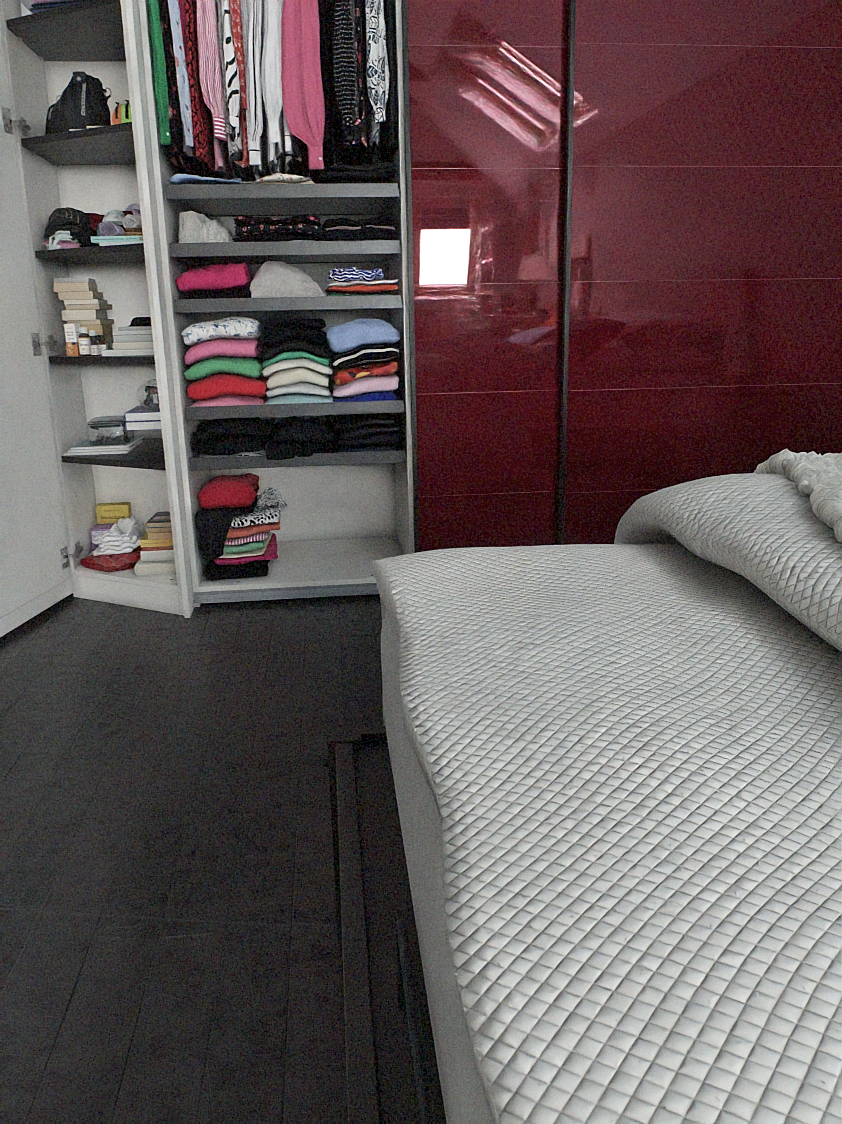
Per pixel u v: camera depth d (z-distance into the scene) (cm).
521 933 48.1
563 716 70.6
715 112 265.4
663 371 285.0
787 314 284.5
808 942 45.0
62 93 280.1
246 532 298.3
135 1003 125.6
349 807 112.1
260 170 284.0
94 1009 124.6
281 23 254.4
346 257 296.5
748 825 55.3
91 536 327.6
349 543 345.3
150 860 158.8
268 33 255.3
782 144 270.1
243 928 140.7
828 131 270.6
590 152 264.5
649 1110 36.8
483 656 84.9
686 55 260.2
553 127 265.2
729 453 295.0
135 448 310.4
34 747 201.4
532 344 281.9
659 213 271.5
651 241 273.5
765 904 48.2
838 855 52.5
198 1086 111.8
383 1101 72.0
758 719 69.7
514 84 260.7
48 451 289.8
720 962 44.0
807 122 269.2
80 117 281.6
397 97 264.3
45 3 254.1
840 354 290.1
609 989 43.3
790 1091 36.8
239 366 281.4
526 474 293.2
